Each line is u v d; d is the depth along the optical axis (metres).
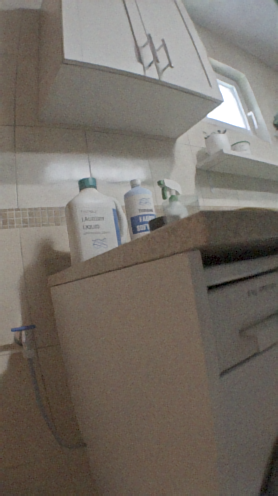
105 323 0.444
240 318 0.306
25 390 0.670
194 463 0.264
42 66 0.804
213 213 0.240
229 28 1.611
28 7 0.904
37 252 0.772
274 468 0.291
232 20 1.527
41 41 0.840
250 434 0.289
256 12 1.429
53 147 0.858
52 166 0.844
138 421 0.377
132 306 0.361
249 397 0.298
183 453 0.282
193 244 0.247
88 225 0.657
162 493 0.332
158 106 0.887
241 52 1.794
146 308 0.331
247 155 1.116
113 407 0.456
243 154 1.101
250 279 0.332
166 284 0.293
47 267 0.763
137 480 0.406
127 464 0.435
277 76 2.071
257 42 1.755
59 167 0.856
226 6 1.393
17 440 0.619
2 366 0.655
